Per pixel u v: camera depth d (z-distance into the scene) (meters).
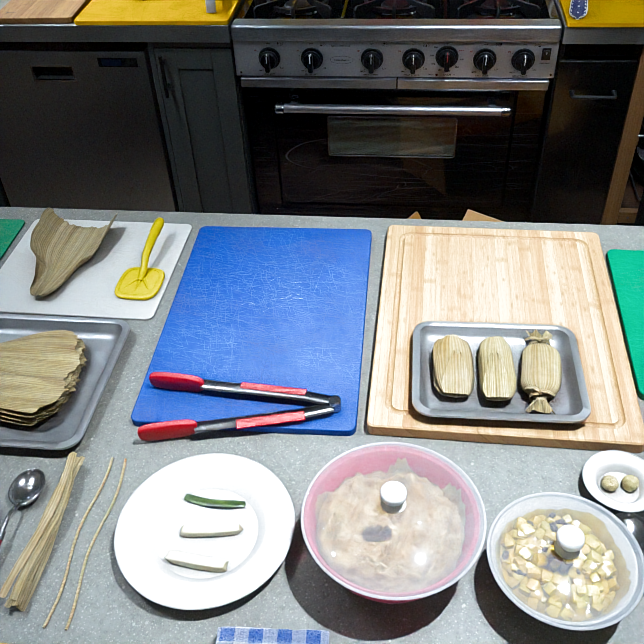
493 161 2.444
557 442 0.978
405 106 2.289
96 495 0.957
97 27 2.213
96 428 1.044
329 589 0.854
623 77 2.159
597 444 0.971
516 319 1.142
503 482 0.950
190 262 1.293
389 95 2.337
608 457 0.949
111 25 2.205
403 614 0.828
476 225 1.359
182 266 1.306
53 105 2.425
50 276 1.287
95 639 0.822
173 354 1.128
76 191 2.636
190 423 1.001
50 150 2.538
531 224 1.354
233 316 1.185
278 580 0.864
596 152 2.319
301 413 1.015
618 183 2.380
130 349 1.158
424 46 2.152
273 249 1.310
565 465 0.965
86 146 2.511
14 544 0.914
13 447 1.025
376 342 1.118
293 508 0.910
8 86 2.399
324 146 2.478
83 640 0.822
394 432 1.005
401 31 2.120
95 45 2.279
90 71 2.333
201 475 0.957
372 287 1.243
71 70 2.378
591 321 1.132
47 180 2.619
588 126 2.267
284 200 2.633
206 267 1.281
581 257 1.246
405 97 2.335
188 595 0.836
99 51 2.290
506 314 1.151
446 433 0.993
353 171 2.527
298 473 0.973
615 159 2.338
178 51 2.259
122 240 1.364
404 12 2.202
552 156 2.345
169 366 1.109
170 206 2.632
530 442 0.984
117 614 0.842
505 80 2.188
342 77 2.248
